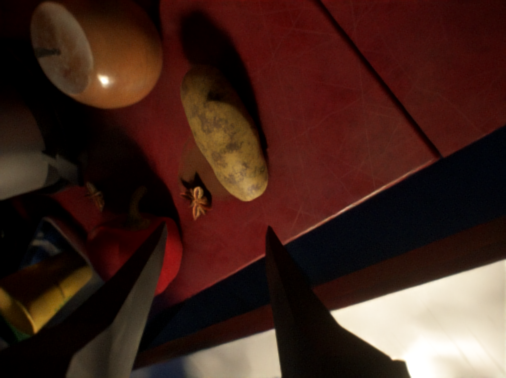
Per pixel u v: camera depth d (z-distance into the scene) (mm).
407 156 191
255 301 1711
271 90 210
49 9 176
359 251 912
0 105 261
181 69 234
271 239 147
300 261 1158
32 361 79
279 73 203
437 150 186
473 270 182
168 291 373
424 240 812
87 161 328
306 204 237
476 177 697
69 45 182
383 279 234
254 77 212
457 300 194
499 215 710
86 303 108
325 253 968
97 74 185
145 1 222
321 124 205
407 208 795
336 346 94
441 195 746
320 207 233
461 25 154
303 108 206
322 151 213
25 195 425
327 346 94
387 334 230
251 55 206
